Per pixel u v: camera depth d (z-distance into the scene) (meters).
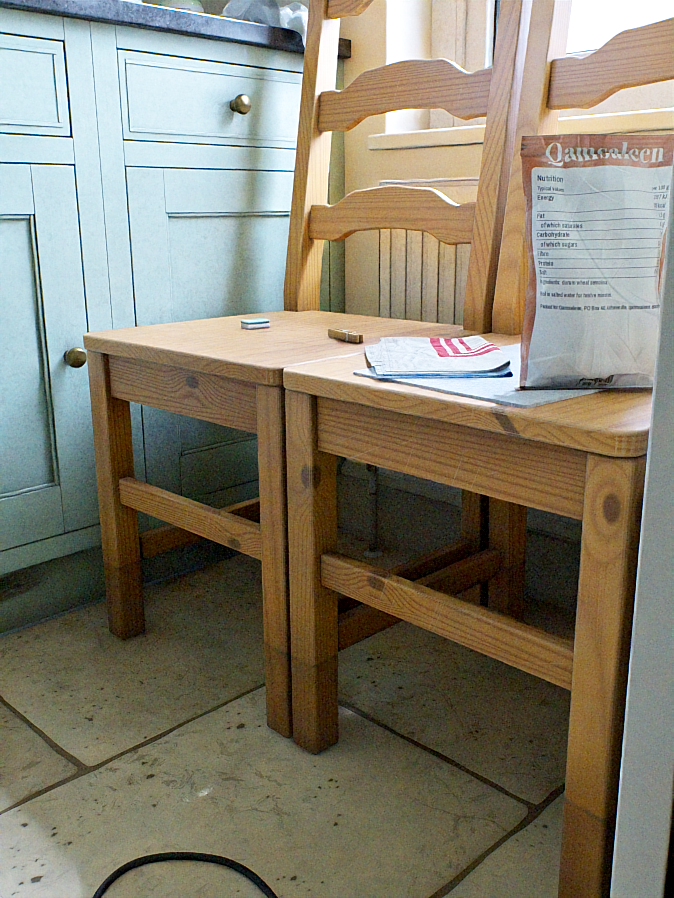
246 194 1.463
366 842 0.907
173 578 1.560
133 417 1.386
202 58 1.359
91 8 1.201
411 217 1.301
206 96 1.378
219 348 1.083
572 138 0.756
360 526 1.735
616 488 0.689
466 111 1.224
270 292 1.547
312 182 1.439
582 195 0.763
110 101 1.265
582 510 0.726
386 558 1.639
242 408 1.030
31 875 0.867
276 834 0.920
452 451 0.815
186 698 1.177
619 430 0.672
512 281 1.169
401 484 1.637
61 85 1.213
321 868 0.872
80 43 1.219
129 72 1.280
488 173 1.189
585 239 0.764
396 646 1.310
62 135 1.226
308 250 1.459
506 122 1.167
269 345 1.103
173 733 1.098
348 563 0.957
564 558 1.410
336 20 1.415
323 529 0.981
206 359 1.029
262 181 1.482
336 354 1.030
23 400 1.261
